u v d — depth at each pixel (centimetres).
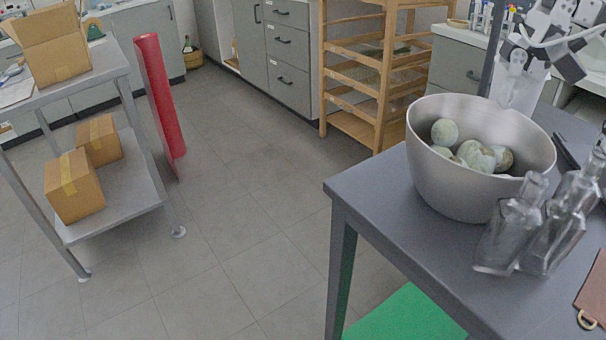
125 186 141.0
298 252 138.5
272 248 140.7
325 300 119.1
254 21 219.4
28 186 180.9
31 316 107.4
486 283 30.5
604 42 26.8
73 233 116.7
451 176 32.0
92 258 135.0
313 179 177.9
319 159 192.5
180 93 282.9
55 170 120.1
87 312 111.9
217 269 132.0
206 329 109.7
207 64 344.5
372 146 178.0
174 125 187.2
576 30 110.1
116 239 145.1
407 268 37.3
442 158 31.7
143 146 115.6
